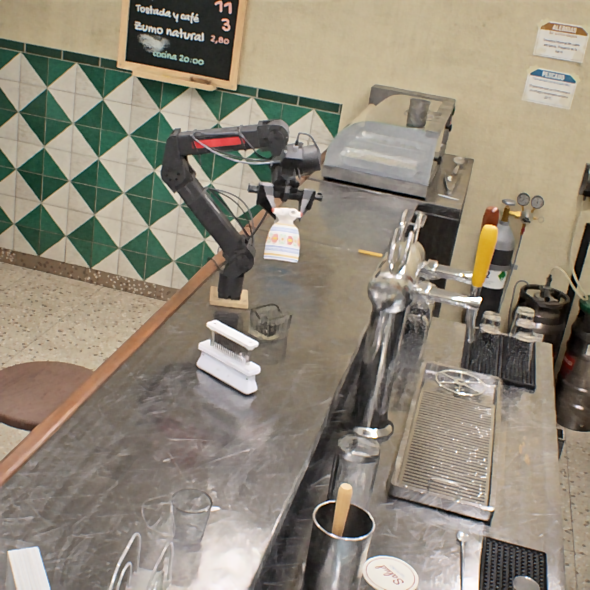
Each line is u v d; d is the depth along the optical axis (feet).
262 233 9.117
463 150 13.757
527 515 6.104
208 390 6.018
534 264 14.062
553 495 6.378
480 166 13.774
